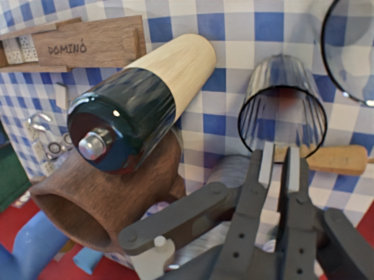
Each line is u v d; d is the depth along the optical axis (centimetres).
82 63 29.3
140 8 26.5
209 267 8.4
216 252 8.9
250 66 23.6
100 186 21.8
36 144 54.2
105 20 24.4
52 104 45.0
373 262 6.6
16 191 108.3
